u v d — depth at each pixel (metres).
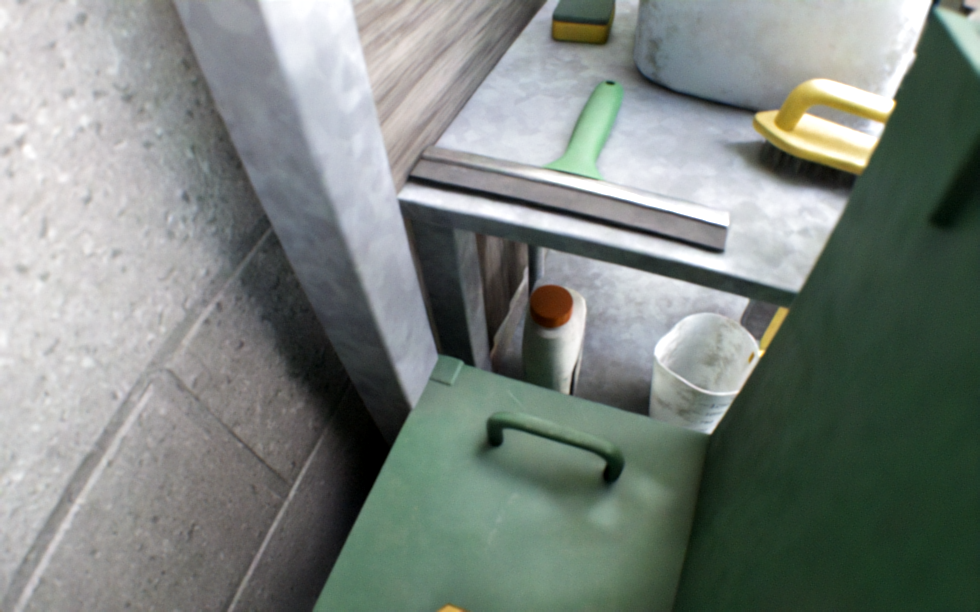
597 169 0.430
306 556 0.530
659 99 0.493
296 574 0.516
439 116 0.457
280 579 0.486
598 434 0.443
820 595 0.146
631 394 0.799
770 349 0.310
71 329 0.229
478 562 0.386
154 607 0.318
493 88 0.519
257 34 0.200
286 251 0.331
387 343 0.386
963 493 0.092
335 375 0.511
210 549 0.373
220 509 0.378
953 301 0.117
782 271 0.354
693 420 0.663
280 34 0.201
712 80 0.461
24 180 0.186
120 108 0.224
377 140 0.300
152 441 0.300
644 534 0.389
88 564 0.258
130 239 0.253
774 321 1.178
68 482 0.239
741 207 0.395
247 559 0.425
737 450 0.323
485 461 0.436
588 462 0.429
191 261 0.301
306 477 0.498
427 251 0.465
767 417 0.277
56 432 0.228
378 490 0.426
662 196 0.390
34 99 0.179
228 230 0.326
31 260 0.199
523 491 0.418
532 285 0.961
